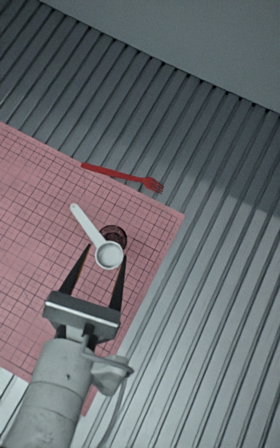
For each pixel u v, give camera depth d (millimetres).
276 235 882
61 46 1032
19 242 853
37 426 433
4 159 913
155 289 835
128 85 992
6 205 878
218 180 919
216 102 985
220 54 909
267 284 847
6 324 800
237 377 788
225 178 921
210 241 872
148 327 810
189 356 807
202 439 753
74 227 868
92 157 927
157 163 929
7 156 916
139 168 922
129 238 864
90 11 997
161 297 830
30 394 462
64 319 465
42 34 1028
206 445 750
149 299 828
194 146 945
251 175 939
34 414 441
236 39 855
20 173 904
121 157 929
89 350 499
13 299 815
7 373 775
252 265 859
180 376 795
